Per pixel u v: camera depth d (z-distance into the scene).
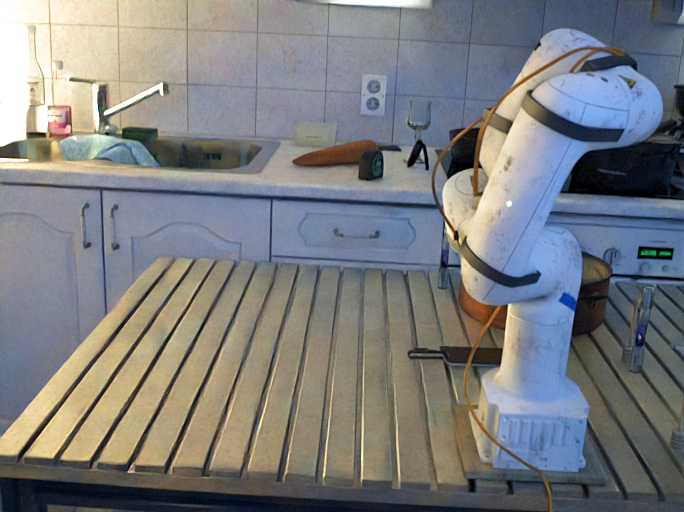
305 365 1.232
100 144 2.121
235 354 1.257
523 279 0.855
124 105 2.189
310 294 1.541
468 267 0.876
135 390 1.131
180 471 0.943
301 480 0.941
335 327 1.417
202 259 1.720
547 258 0.892
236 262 1.874
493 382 1.005
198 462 0.953
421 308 1.497
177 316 1.398
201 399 1.108
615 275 1.884
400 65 2.308
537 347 0.945
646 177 1.836
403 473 0.952
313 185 1.782
